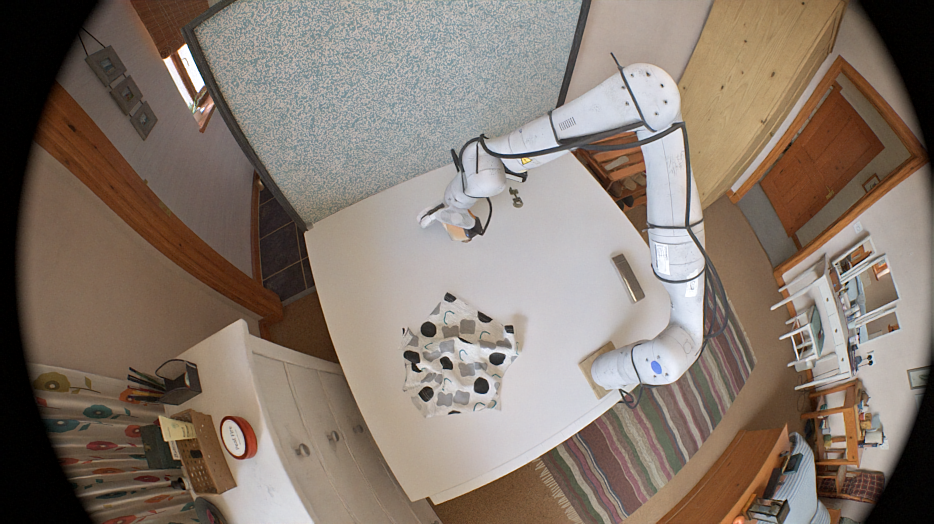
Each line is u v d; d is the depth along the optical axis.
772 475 0.524
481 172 0.471
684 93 1.117
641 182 1.459
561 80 0.813
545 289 0.777
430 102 0.692
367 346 0.690
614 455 1.139
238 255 1.269
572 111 0.320
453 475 0.562
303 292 1.451
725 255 1.700
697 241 0.285
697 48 0.833
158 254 0.523
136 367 0.284
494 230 0.849
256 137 0.477
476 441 0.604
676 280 0.338
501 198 0.900
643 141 0.264
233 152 1.397
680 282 0.332
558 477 1.100
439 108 0.725
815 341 0.923
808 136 1.124
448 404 0.622
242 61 0.299
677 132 0.293
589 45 0.780
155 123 0.452
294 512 0.289
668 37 0.789
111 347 0.198
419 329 0.715
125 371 0.229
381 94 0.594
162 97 0.467
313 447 0.496
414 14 0.434
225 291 0.918
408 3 0.401
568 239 0.848
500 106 0.821
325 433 0.591
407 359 0.641
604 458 1.135
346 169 0.741
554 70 0.760
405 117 0.697
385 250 0.808
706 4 0.552
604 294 0.777
